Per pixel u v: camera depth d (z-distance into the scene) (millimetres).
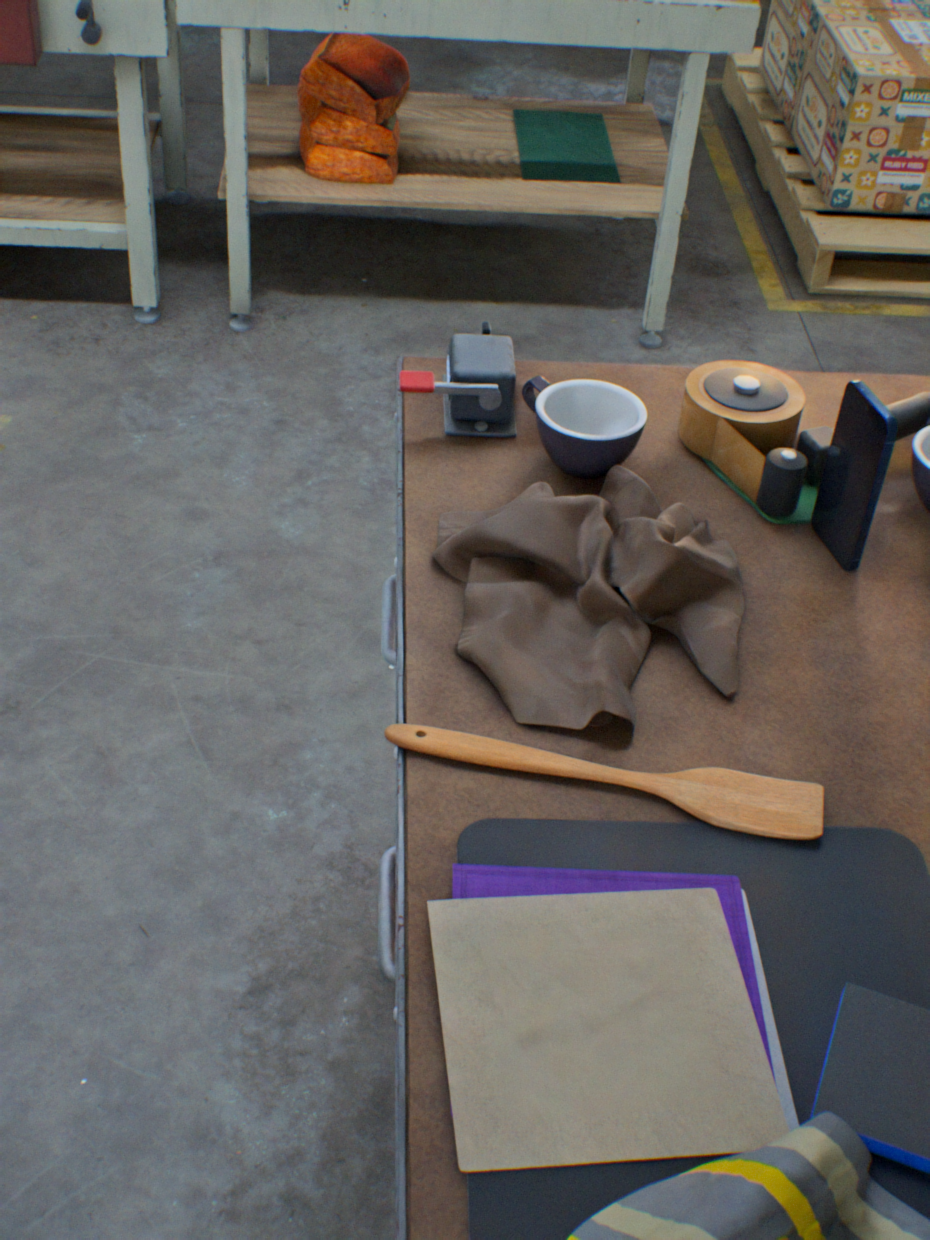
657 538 1174
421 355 3161
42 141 3375
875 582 1246
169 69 3430
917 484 1306
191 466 2802
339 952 1983
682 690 1130
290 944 1988
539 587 1192
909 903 980
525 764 1049
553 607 1190
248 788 2195
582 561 1201
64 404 2934
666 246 3103
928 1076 865
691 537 1230
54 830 2111
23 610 2463
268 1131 1780
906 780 1073
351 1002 1925
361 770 2237
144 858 2083
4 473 2749
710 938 944
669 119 4227
